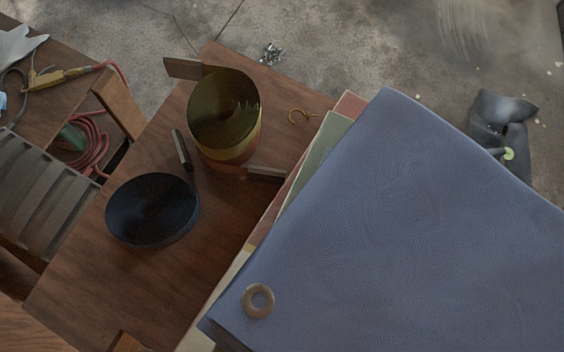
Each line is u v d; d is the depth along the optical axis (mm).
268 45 2206
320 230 260
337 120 305
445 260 256
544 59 2201
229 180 386
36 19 2266
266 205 379
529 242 258
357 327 243
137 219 362
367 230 260
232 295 251
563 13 2248
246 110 351
